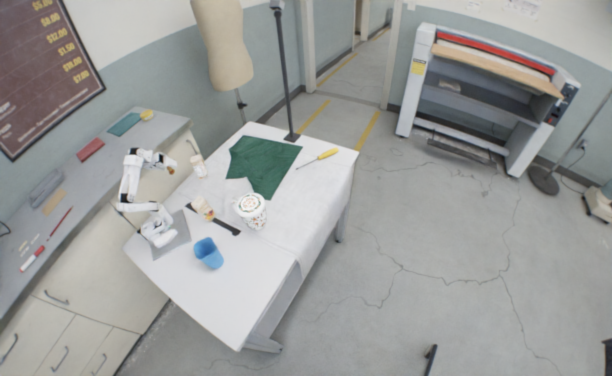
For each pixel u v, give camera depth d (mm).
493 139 2069
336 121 2423
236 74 1252
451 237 1484
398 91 2306
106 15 779
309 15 2135
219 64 1175
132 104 1148
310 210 787
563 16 961
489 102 1538
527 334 984
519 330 1012
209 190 876
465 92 1633
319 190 842
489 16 1321
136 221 896
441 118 2260
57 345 592
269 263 677
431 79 1776
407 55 1971
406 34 1822
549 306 1053
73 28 666
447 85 1676
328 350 1113
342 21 3201
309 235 729
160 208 679
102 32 806
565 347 861
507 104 1535
